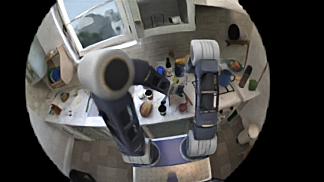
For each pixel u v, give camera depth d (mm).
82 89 1318
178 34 852
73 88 1308
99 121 869
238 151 850
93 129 1037
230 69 912
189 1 411
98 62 136
